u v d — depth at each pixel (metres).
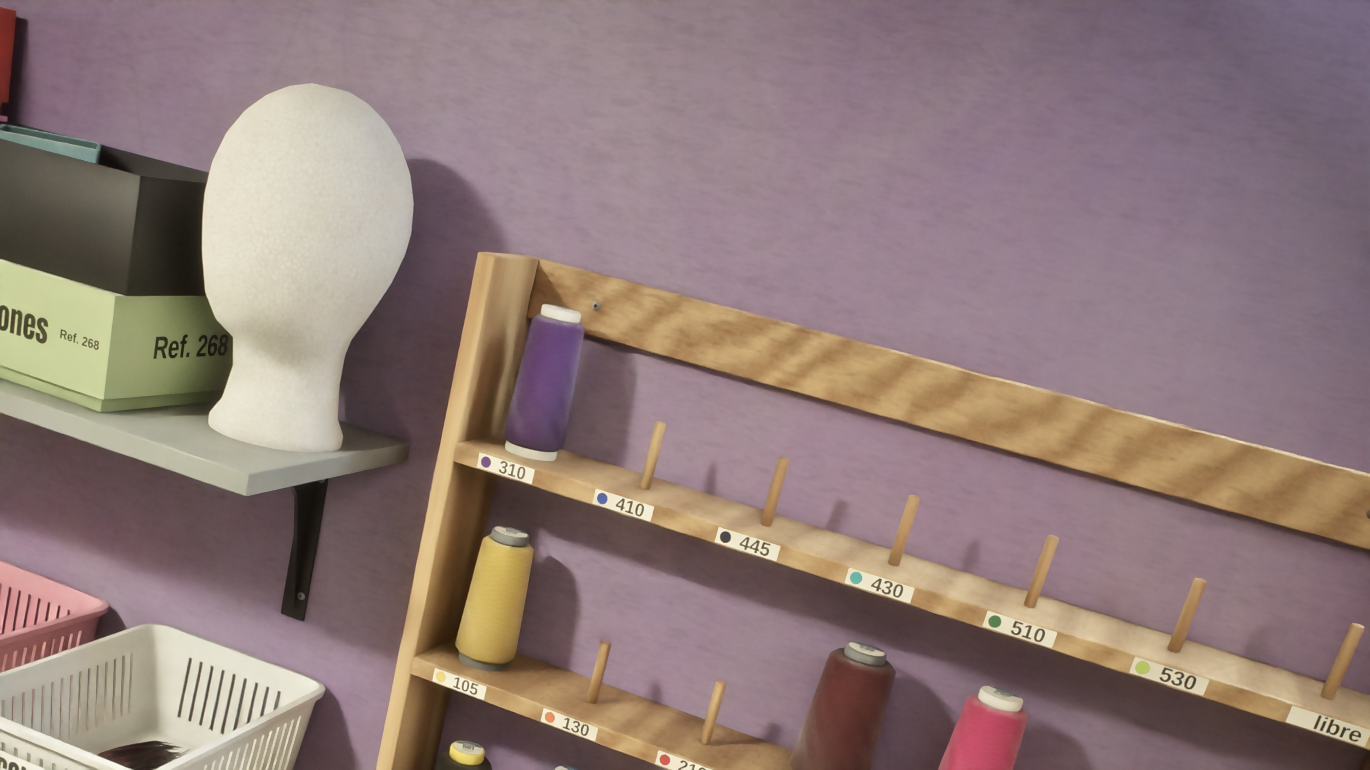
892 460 1.151
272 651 1.431
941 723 1.184
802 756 1.152
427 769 1.368
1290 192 1.002
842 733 1.129
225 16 1.292
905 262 1.112
